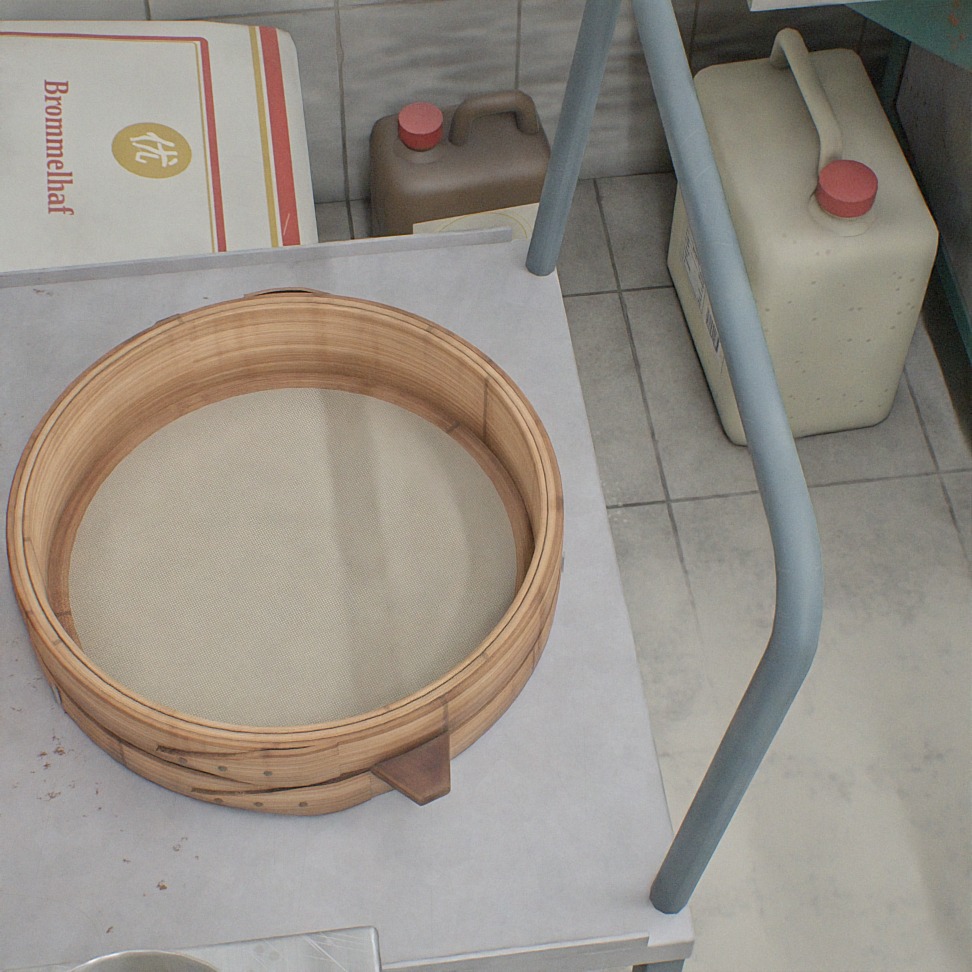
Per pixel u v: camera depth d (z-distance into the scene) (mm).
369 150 2196
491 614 1329
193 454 1401
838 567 2119
